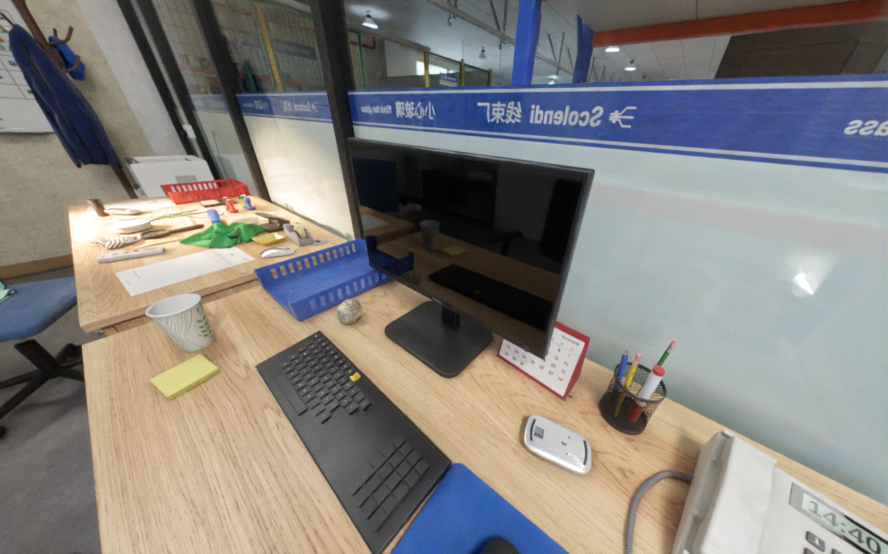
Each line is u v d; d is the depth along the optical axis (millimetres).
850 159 333
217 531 333
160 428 436
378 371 558
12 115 1789
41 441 1055
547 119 528
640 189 478
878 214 336
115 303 700
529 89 527
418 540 334
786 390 460
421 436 429
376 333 657
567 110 501
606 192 513
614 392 463
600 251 562
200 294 782
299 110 1075
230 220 1270
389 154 517
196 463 396
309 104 1016
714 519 316
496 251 446
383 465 390
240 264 913
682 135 418
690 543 328
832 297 386
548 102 515
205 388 503
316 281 839
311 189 1278
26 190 1921
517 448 440
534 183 362
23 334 967
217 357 567
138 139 2234
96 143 1844
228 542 326
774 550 316
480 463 417
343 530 341
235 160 1811
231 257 951
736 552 295
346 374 522
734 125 381
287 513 352
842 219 348
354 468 391
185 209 1370
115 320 667
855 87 313
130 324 696
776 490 356
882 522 379
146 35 1938
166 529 333
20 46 1558
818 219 360
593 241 563
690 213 448
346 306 654
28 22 1611
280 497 366
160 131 2311
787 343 436
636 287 545
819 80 320
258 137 1428
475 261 485
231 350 585
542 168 348
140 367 535
